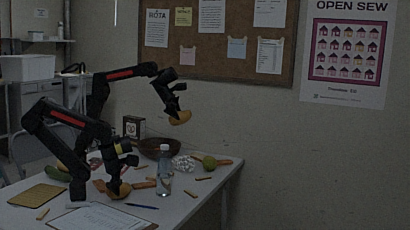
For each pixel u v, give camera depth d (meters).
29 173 3.473
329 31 1.697
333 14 1.677
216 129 2.009
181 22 1.963
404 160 1.664
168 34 2.006
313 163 1.834
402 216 1.707
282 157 1.892
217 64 1.926
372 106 1.679
